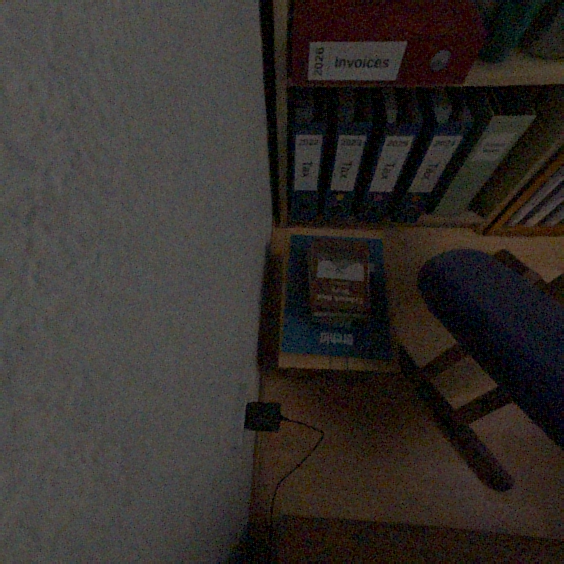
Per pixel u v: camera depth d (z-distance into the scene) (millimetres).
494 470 654
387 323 613
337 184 809
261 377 745
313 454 705
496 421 735
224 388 347
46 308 93
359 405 752
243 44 394
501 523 648
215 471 319
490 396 650
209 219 264
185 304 212
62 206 98
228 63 316
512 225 954
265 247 777
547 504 663
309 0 583
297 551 428
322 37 527
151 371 164
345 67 565
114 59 124
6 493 84
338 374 730
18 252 84
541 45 605
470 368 792
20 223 84
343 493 670
